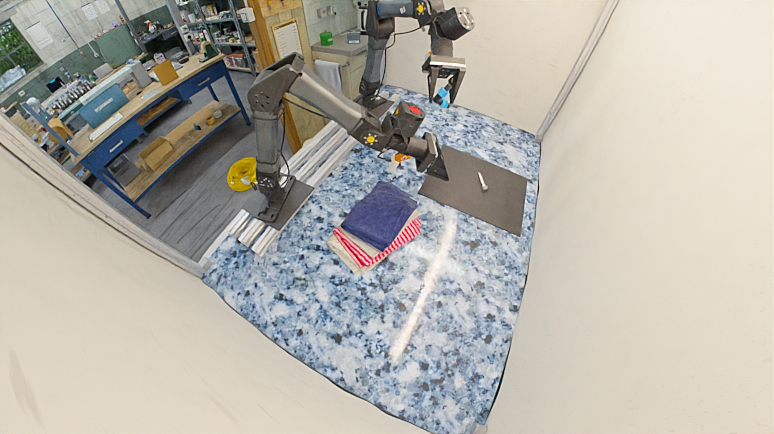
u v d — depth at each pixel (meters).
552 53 0.701
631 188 0.307
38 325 0.062
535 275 0.577
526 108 0.937
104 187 1.854
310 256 0.642
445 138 0.944
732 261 0.111
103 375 0.081
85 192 0.245
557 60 0.711
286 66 0.344
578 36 0.603
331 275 0.615
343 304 0.574
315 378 0.423
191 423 0.107
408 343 0.528
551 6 0.576
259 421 0.167
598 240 0.363
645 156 0.284
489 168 0.854
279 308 0.558
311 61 1.593
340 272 0.621
